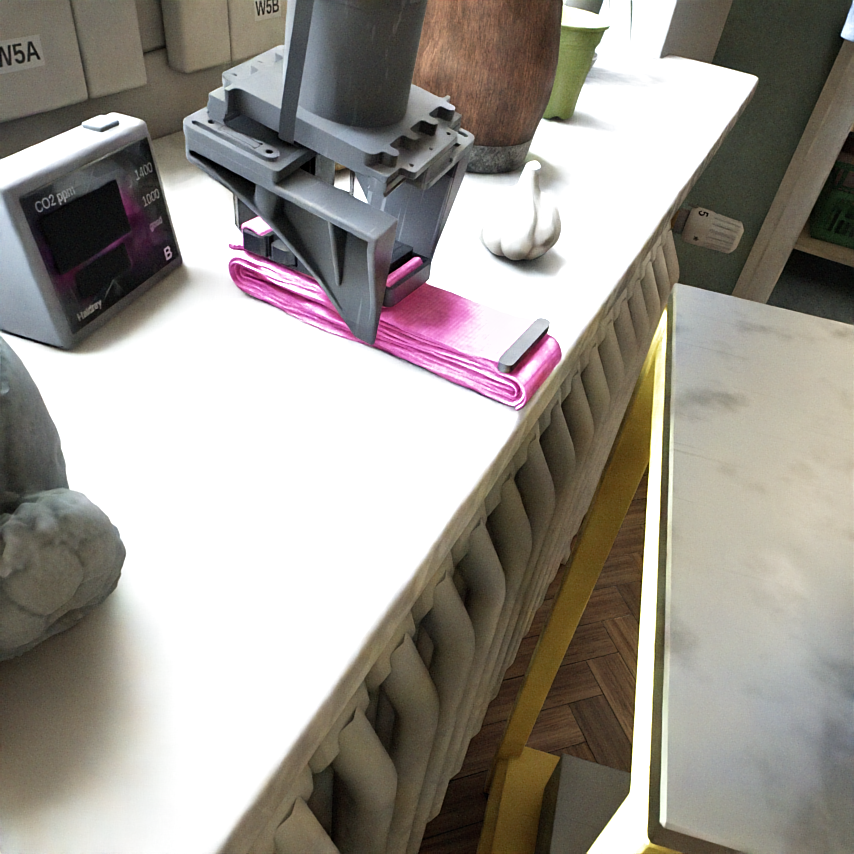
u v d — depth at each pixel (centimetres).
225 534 28.2
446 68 53.9
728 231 101.0
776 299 243.9
